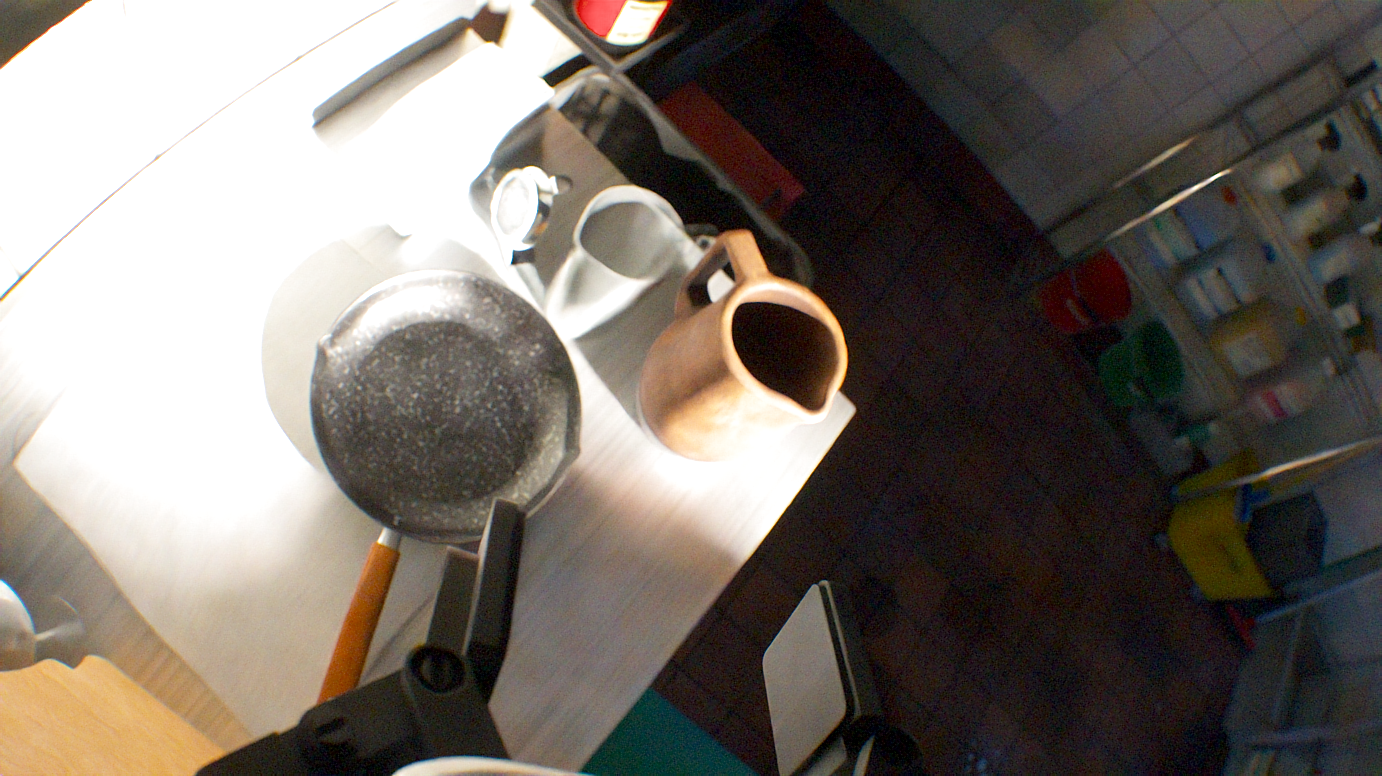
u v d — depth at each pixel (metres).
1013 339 2.259
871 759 0.136
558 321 0.705
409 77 0.713
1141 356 1.977
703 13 1.574
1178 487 2.361
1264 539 2.009
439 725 0.109
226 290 0.581
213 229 0.588
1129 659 2.109
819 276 2.004
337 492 0.579
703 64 2.004
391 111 0.627
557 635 0.620
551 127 0.764
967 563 1.933
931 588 1.863
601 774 1.397
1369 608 2.122
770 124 2.104
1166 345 2.100
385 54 0.662
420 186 0.616
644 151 1.220
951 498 1.972
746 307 0.642
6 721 0.211
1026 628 1.958
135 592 0.477
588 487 0.670
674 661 1.547
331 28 0.586
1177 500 2.097
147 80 0.422
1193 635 2.292
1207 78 1.569
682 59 1.782
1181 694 2.187
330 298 0.620
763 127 2.089
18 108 0.314
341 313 0.586
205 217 0.587
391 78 0.705
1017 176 2.173
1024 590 1.992
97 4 0.320
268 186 0.622
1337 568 2.157
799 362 0.653
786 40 2.252
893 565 1.836
